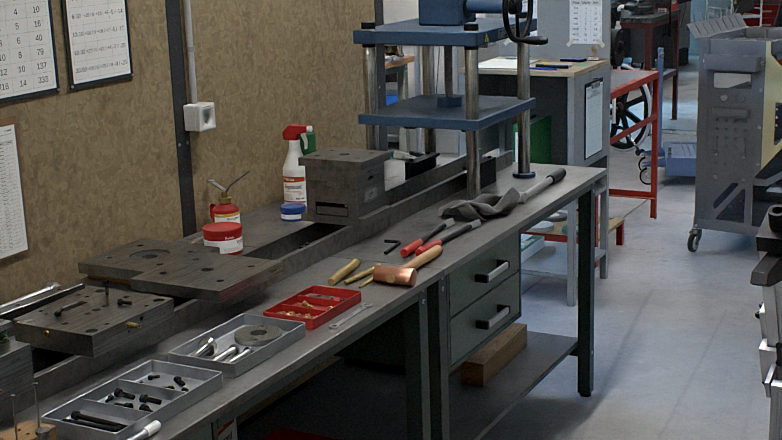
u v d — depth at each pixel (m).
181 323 2.563
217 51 3.432
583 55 5.314
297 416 3.600
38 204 2.862
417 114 3.652
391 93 8.581
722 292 5.249
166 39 3.228
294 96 3.810
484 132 5.426
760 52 5.501
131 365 2.376
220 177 3.498
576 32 5.304
